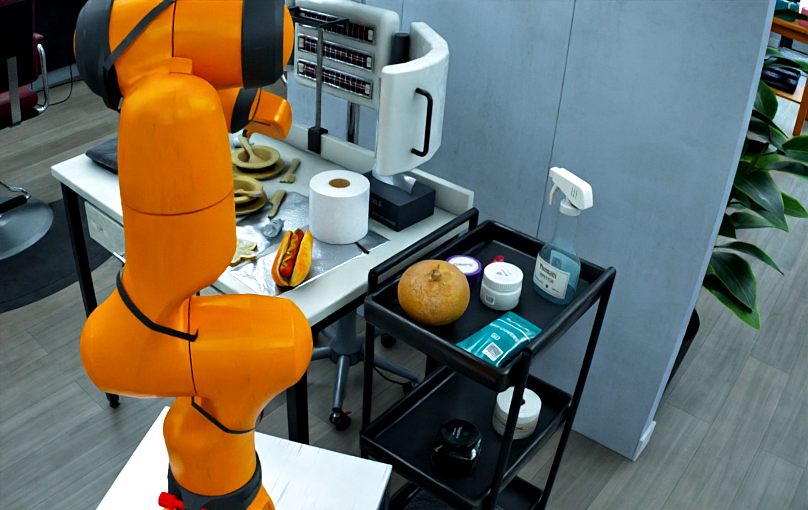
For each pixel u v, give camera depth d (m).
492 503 1.254
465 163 1.998
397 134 1.316
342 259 1.376
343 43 1.636
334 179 1.427
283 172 1.667
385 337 2.383
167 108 0.584
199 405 0.806
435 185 1.552
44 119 3.868
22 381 2.086
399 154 1.342
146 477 1.001
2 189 3.134
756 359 2.452
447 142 2.009
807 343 2.545
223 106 1.016
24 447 1.857
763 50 1.409
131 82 0.616
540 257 1.284
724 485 1.937
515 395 1.112
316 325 1.283
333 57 1.671
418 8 1.887
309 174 1.666
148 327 0.677
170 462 0.827
